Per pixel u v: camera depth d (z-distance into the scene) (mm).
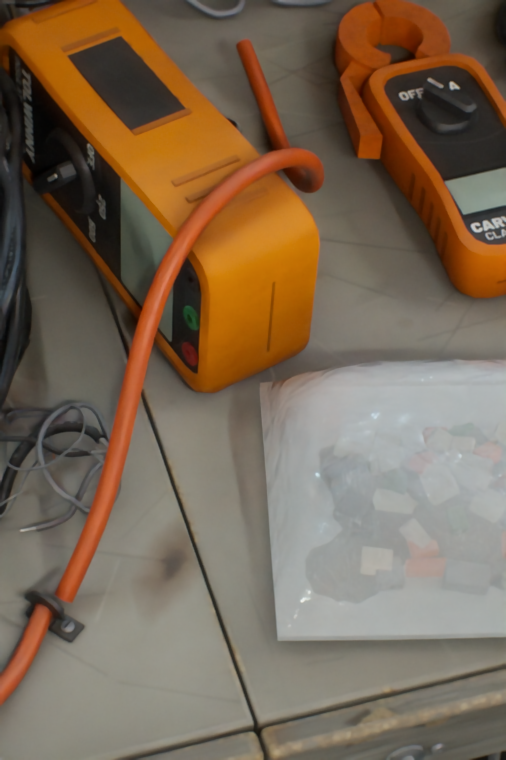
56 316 944
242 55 1049
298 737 803
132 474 885
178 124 899
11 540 858
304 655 828
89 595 842
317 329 947
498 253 940
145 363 839
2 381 879
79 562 830
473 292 957
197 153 885
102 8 947
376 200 1006
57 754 792
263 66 1069
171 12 1094
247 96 1052
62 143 925
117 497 865
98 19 942
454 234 950
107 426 902
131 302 941
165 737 799
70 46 929
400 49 1084
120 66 922
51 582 845
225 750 798
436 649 833
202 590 847
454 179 974
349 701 816
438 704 817
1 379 880
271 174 880
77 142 922
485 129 1000
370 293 964
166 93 912
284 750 800
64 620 831
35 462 859
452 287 970
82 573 831
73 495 876
